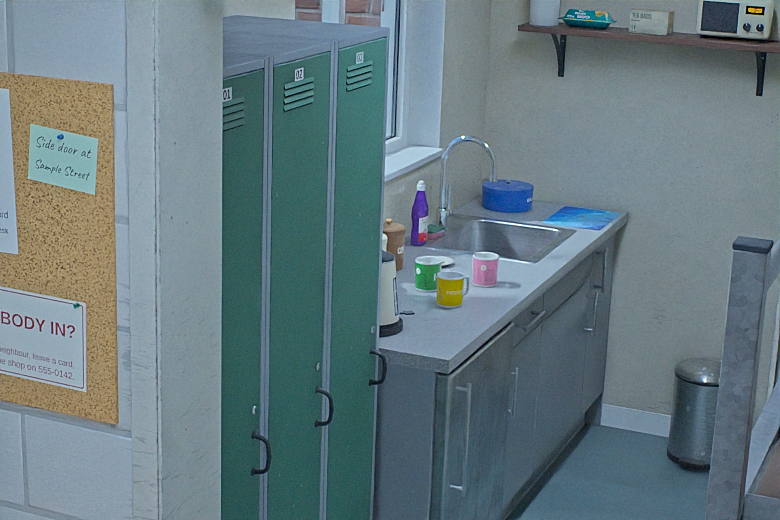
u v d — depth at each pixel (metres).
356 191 3.662
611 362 5.906
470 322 4.322
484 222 5.508
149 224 2.520
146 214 2.518
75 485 2.739
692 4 5.437
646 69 5.564
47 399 2.699
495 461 4.537
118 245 2.570
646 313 5.797
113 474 2.697
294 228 3.366
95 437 2.693
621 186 5.714
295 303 3.428
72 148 2.542
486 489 4.491
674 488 5.402
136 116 2.478
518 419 4.851
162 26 2.432
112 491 2.707
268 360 3.338
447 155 5.259
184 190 2.574
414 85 5.416
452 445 4.129
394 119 5.420
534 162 5.832
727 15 5.261
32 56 2.546
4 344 2.708
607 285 5.738
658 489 5.389
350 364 3.783
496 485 4.584
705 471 5.560
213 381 2.772
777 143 5.435
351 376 3.800
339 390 3.741
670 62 5.521
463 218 5.518
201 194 2.631
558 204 5.800
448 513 4.182
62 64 2.525
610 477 5.479
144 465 2.650
